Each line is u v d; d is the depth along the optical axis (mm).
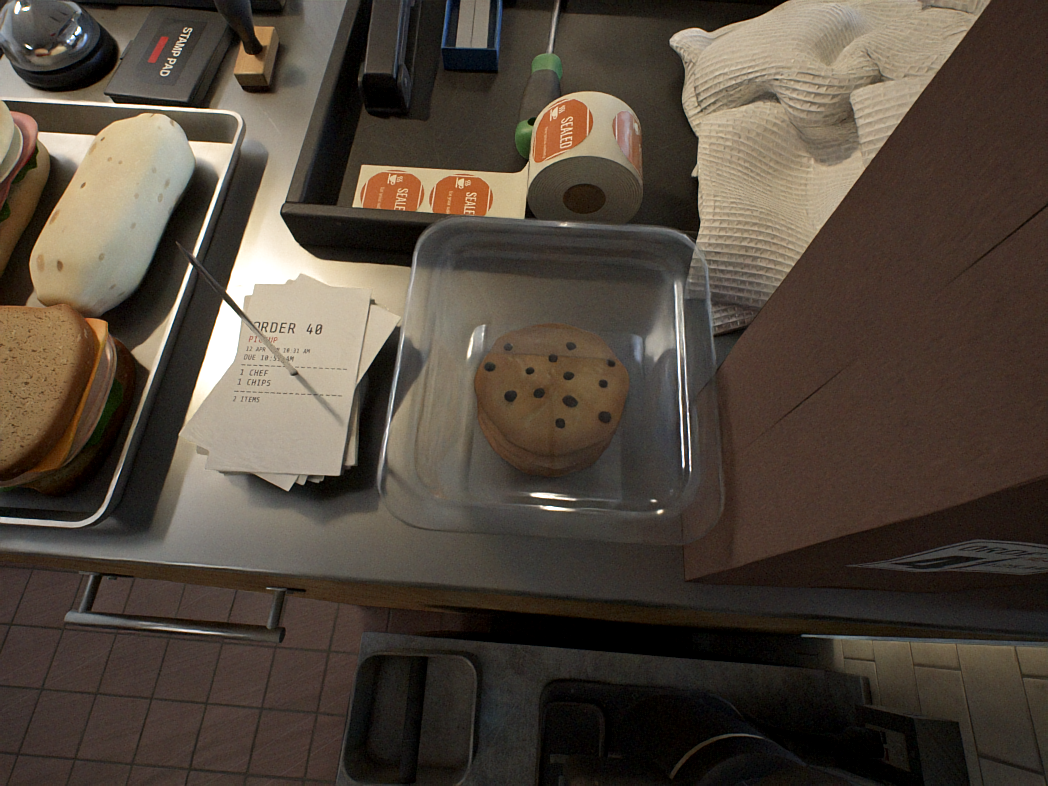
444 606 933
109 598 1700
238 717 1586
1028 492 117
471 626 1686
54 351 337
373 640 847
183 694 1606
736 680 834
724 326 405
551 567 345
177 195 422
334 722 1585
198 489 360
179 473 364
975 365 126
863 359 169
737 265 385
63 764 1537
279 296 382
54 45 467
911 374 147
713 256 386
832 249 188
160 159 407
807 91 389
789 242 386
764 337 241
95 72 495
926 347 142
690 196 448
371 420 379
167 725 1576
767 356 237
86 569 590
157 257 425
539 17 527
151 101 475
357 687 735
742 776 496
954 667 605
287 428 346
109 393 364
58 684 1610
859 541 182
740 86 427
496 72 498
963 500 127
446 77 495
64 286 364
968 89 131
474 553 347
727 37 447
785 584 328
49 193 447
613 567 346
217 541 348
